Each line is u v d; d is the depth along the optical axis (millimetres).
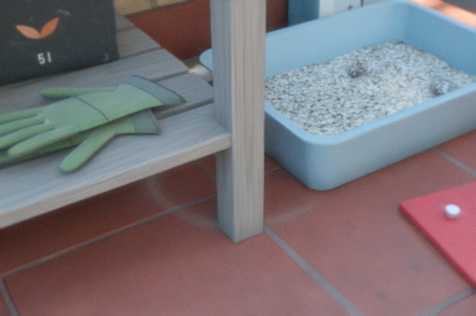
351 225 922
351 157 958
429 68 1210
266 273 847
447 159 1050
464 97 1028
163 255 876
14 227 924
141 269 855
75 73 929
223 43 745
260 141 825
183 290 824
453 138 1099
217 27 746
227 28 727
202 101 868
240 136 803
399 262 862
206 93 880
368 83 1164
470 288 826
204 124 817
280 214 943
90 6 899
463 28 1192
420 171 1024
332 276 842
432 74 1189
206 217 938
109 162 752
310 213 944
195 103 863
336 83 1165
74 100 818
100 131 781
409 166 1035
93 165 748
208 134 799
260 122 810
